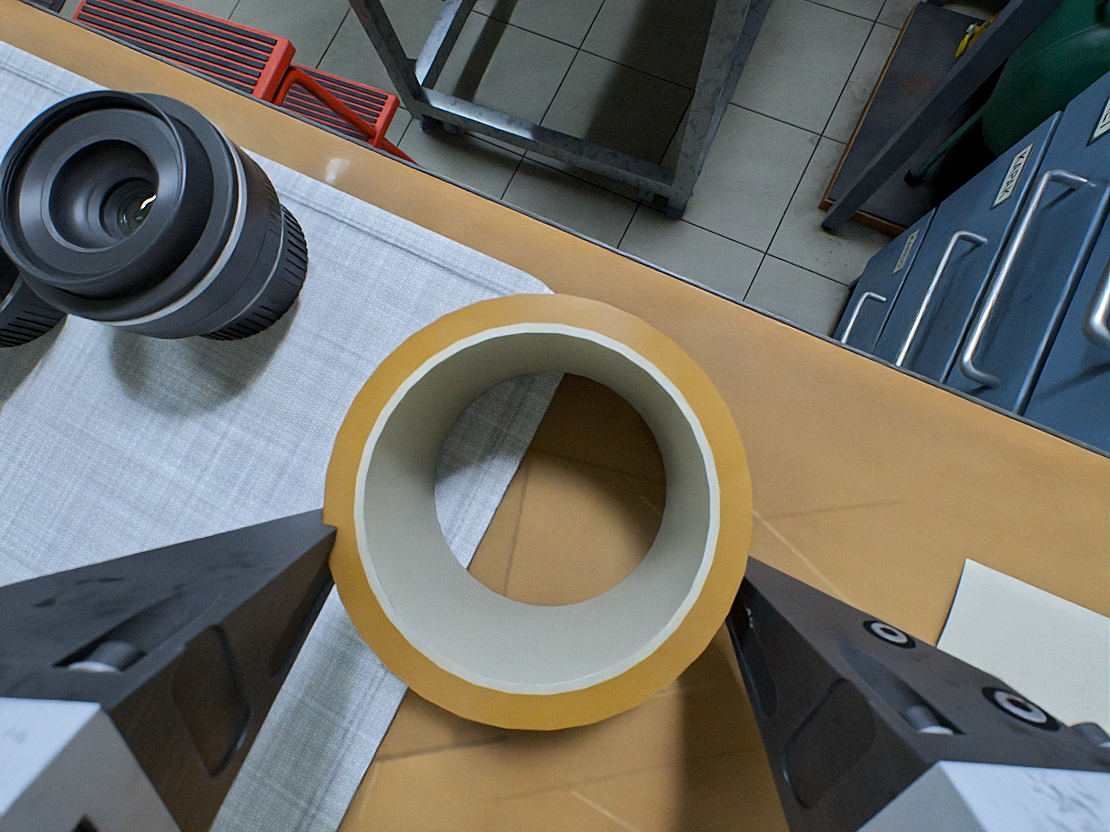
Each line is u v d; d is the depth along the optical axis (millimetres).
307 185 155
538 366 130
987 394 416
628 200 1050
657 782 126
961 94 629
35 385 155
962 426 130
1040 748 57
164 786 52
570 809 127
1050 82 638
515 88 1112
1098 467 126
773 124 1040
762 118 1045
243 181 118
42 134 116
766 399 136
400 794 132
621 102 1082
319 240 152
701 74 660
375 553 93
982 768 50
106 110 115
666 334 141
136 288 112
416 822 130
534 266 148
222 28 634
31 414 154
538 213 1066
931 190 949
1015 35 545
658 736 127
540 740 130
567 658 97
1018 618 122
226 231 114
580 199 1061
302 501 141
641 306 143
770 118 1043
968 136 956
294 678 135
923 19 996
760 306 992
